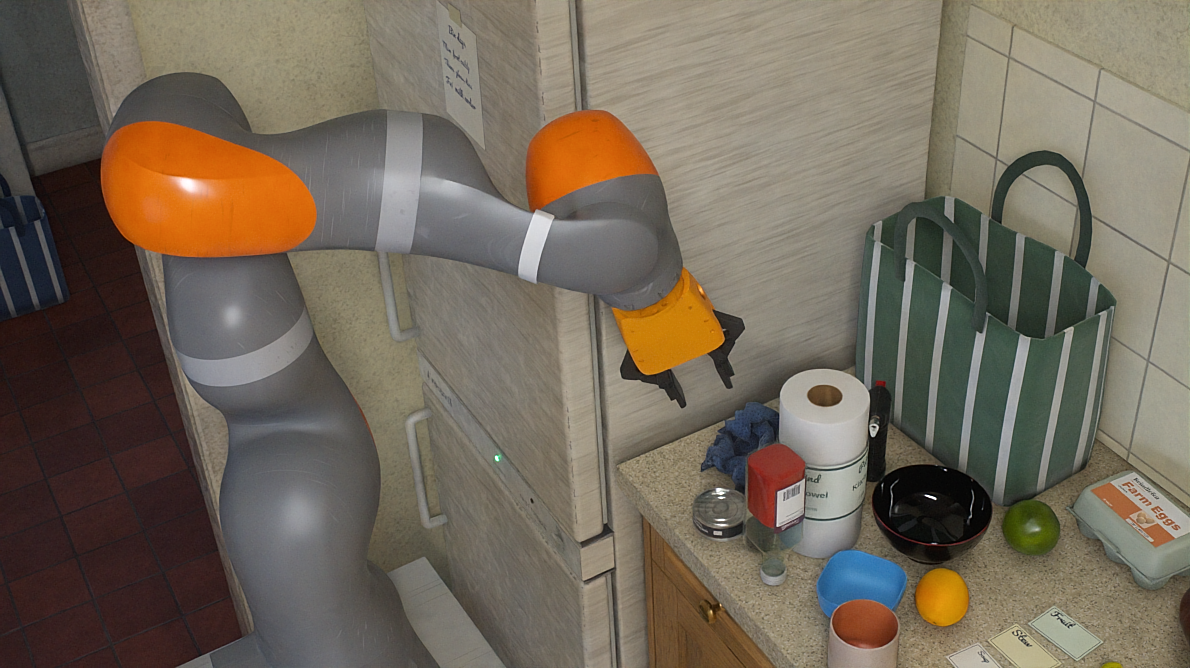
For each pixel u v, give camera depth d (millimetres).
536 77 1730
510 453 2300
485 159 1969
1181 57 1717
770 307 2113
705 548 1926
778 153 1971
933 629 1794
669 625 2200
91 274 4213
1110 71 1818
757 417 2049
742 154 1939
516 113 1819
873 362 2086
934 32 2005
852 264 2156
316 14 2251
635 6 1737
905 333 1995
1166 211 1804
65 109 4656
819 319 2179
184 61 2183
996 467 1931
